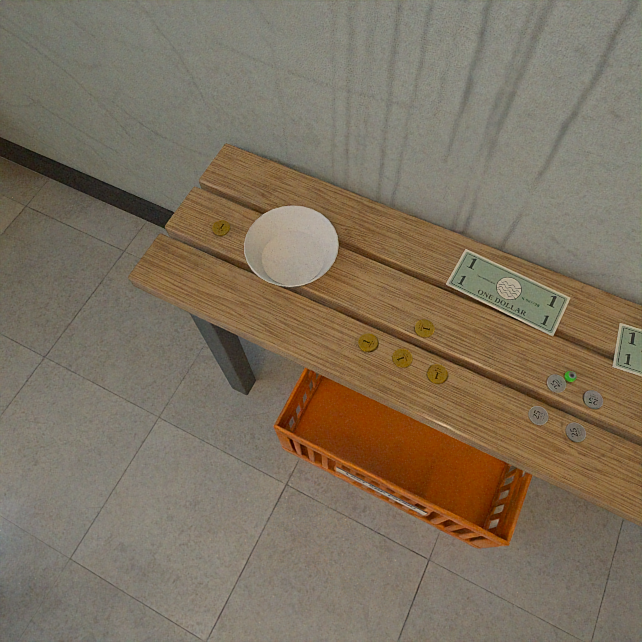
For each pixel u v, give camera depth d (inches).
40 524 41.73
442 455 42.93
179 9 27.95
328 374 28.05
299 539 40.87
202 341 47.76
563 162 24.86
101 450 43.98
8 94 45.15
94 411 45.34
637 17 18.39
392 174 31.10
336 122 29.62
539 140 24.45
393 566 39.99
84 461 43.64
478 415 26.64
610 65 20.17
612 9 18.54
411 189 31.44
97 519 41.79
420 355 28.00
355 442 43.50
